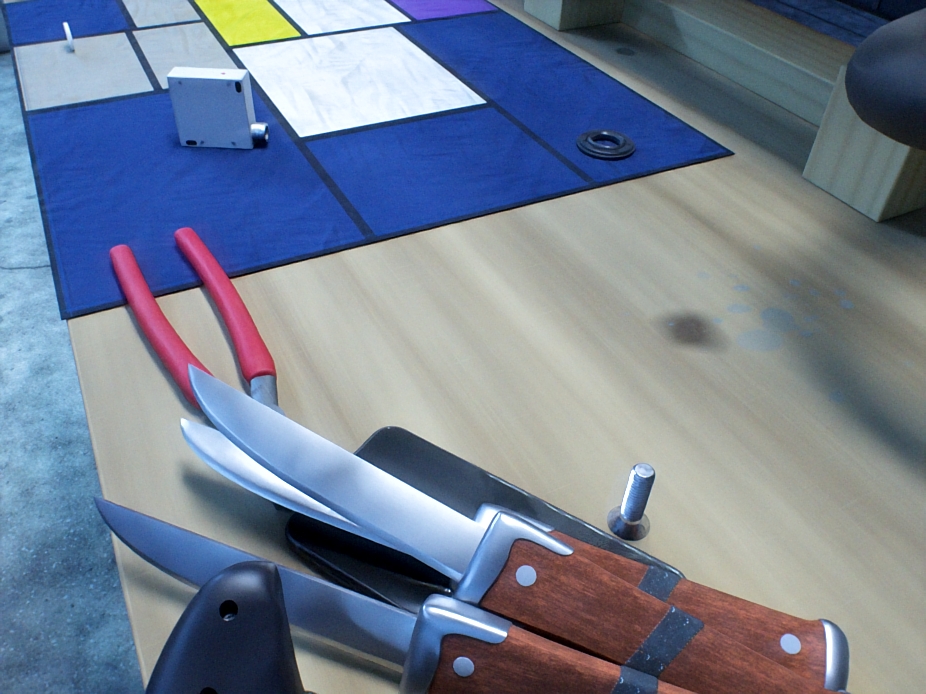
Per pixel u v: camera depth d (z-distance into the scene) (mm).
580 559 268
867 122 341
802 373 402
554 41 756
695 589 282
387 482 284
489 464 347
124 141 566
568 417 371
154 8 790
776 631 273
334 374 388
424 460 336
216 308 424
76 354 392
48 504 1275
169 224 483
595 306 438
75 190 511
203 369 368
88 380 378
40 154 547
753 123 633
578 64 712
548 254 476
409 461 335
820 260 483
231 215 494
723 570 310
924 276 474
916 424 376
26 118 589
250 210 499
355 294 438
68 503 1278
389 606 265
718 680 255
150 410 364
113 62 678
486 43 745
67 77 651
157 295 429
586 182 543
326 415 366
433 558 275
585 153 574
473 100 642
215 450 317
